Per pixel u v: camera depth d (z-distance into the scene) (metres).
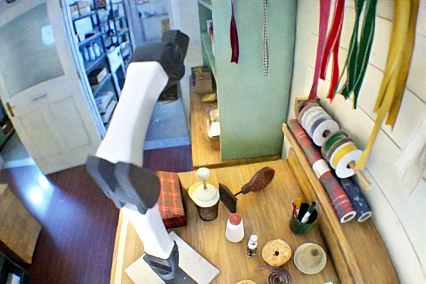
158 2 7.406
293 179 0.886
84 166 2.374
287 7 0.649
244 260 0.642
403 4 0.167
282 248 0.636
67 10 1.467
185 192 0.876
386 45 0.301
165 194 0.753
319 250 0.572
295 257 0.613
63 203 1.945
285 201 0.806
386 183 0.365
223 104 0.888
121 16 3.324
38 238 1.593
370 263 0.332
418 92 0.250
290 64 0.797
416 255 0.251
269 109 0.924
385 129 0.358
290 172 0.917
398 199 0.325
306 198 0.797
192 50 1.892
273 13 0.664
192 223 0.763
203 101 1.555
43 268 1.359
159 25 7.570
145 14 7.453
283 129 0.701
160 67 0.367
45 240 1.587
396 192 0.332
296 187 0.852
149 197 0.367
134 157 0.332
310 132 0.549
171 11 1.635
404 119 0.299
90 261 1.476
